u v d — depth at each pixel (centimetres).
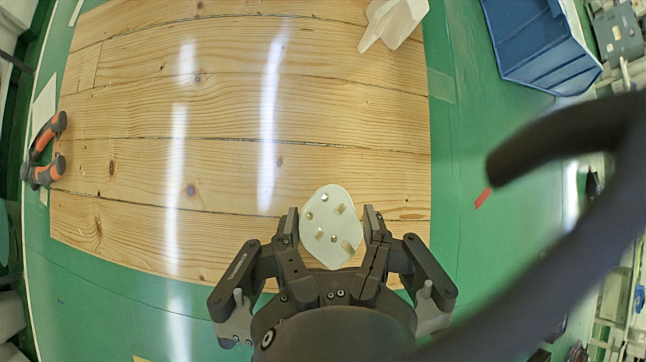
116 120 20.3
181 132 21.4
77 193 18.8
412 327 10.4
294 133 22.9
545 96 30.0
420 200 24.2
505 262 26.0
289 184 22.6
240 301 12.7
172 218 20.9
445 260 24.5
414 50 25.2
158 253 20.4
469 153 25.8
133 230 20.1
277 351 7.4
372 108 24.0
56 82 18.6
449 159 25.2
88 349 17.6
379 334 7.4
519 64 23.0
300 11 23.7
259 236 21.9
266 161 22.4
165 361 19.8
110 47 20.4
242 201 21.9
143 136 20.8
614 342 137.4
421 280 13.6
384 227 18.4
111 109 20.2
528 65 22.7
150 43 21.3
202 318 20.8
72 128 19.0
